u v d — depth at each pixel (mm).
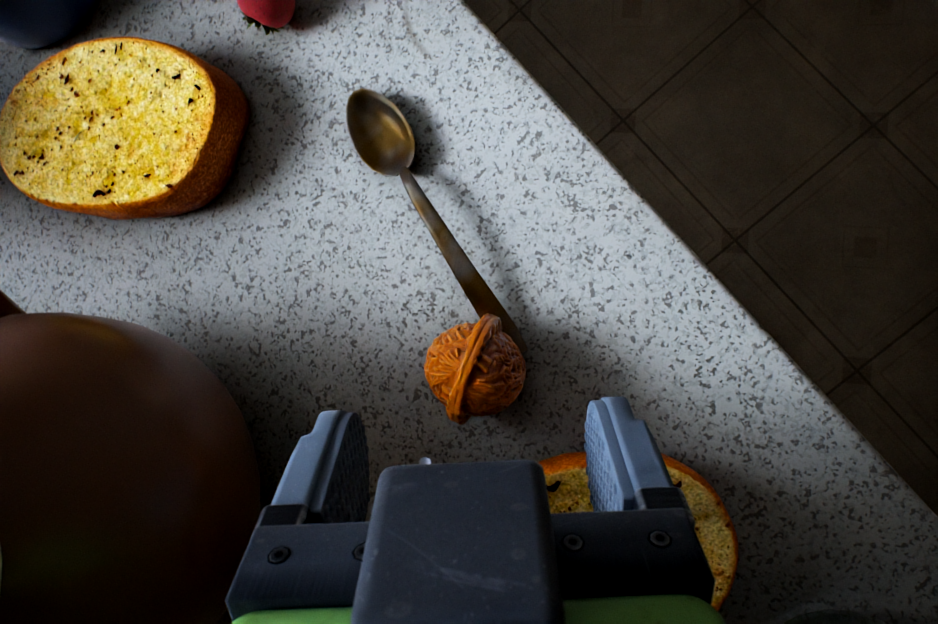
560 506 220
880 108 1065
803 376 230
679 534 126
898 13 1067
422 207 247
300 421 267
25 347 195
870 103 1069
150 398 198
